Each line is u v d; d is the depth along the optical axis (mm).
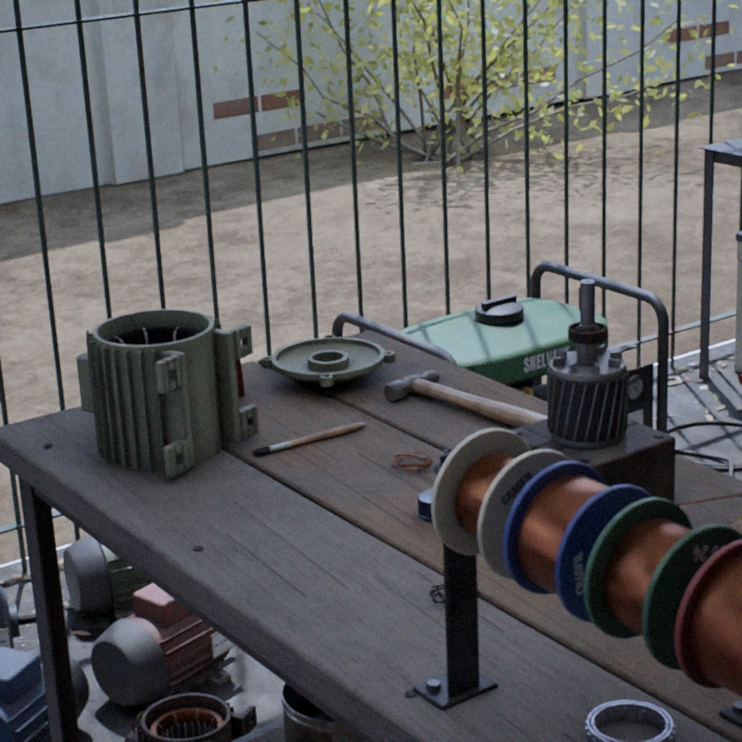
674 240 4276
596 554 1113
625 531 1124
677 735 1303
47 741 2682
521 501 1181
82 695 2750
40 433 1990
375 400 2047
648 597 1069
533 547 1171
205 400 1867
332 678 1416
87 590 3116
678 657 1057
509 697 1368
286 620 1512
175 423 1836
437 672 1412
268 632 1498
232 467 1863
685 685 1374
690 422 3994
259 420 1999
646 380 3525
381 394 2067
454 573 1330
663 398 3538
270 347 3619
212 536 1691
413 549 1642
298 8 3441
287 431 1961
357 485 1799
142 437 1851
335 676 1415
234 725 2564
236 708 2853
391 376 2128
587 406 1649
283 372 2078
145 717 2556
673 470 1696
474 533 1258
